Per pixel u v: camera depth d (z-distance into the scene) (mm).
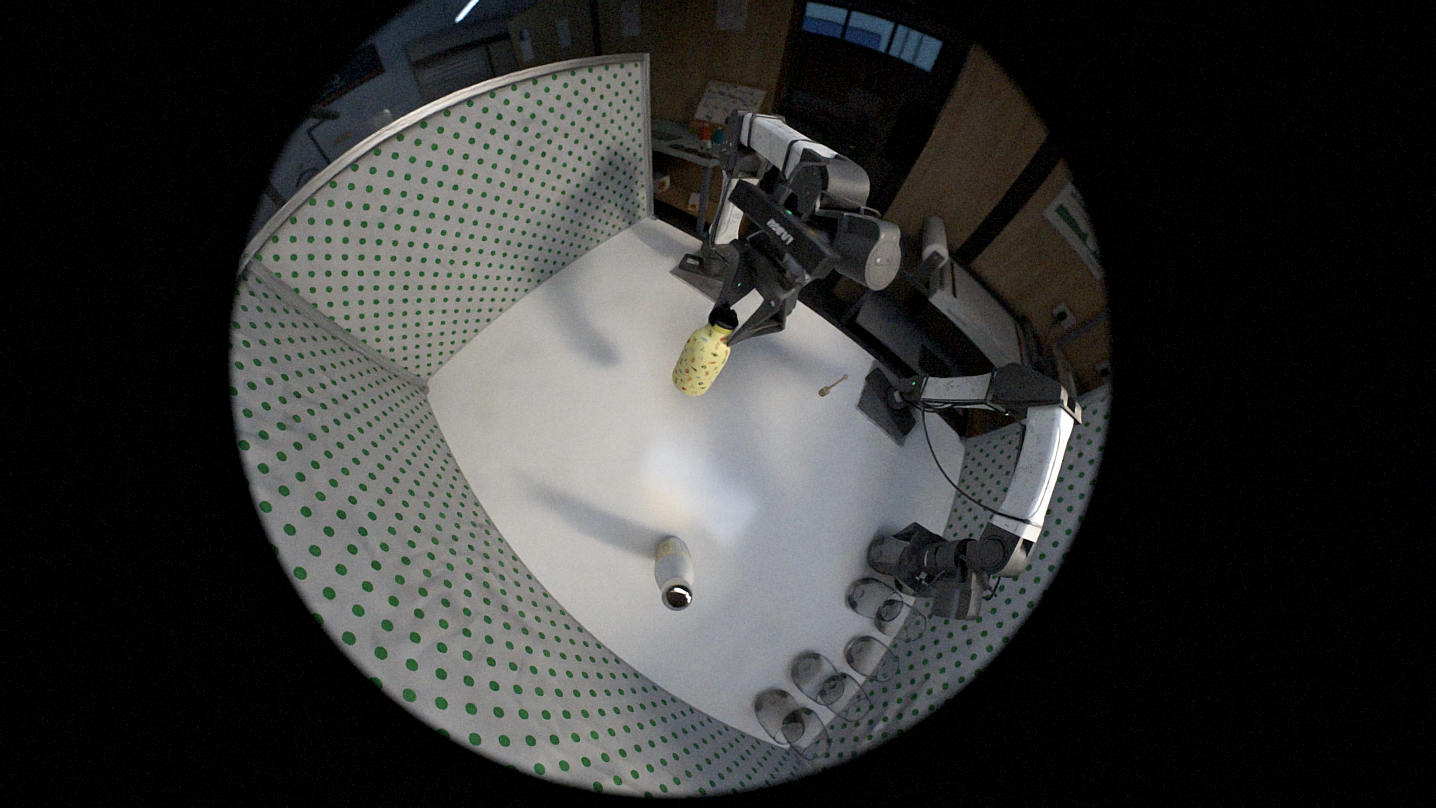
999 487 307
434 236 396
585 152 545
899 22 844
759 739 190
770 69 911
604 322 671
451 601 190
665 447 525
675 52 1095
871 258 193
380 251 312
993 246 708
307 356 195
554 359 617
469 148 337
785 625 341
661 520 455
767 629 340
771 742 182
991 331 689
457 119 279
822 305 1723
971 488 391
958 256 905
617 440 530
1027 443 153
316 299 231
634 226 876
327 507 124
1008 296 753
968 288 812
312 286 215
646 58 415
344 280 271
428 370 558
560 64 318
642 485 487
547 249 673
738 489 485
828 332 674
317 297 232
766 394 584
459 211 410
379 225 285
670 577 256
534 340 642
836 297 1770
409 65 1288
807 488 481
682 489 485
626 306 697
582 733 118
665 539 422
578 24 1140
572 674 212
